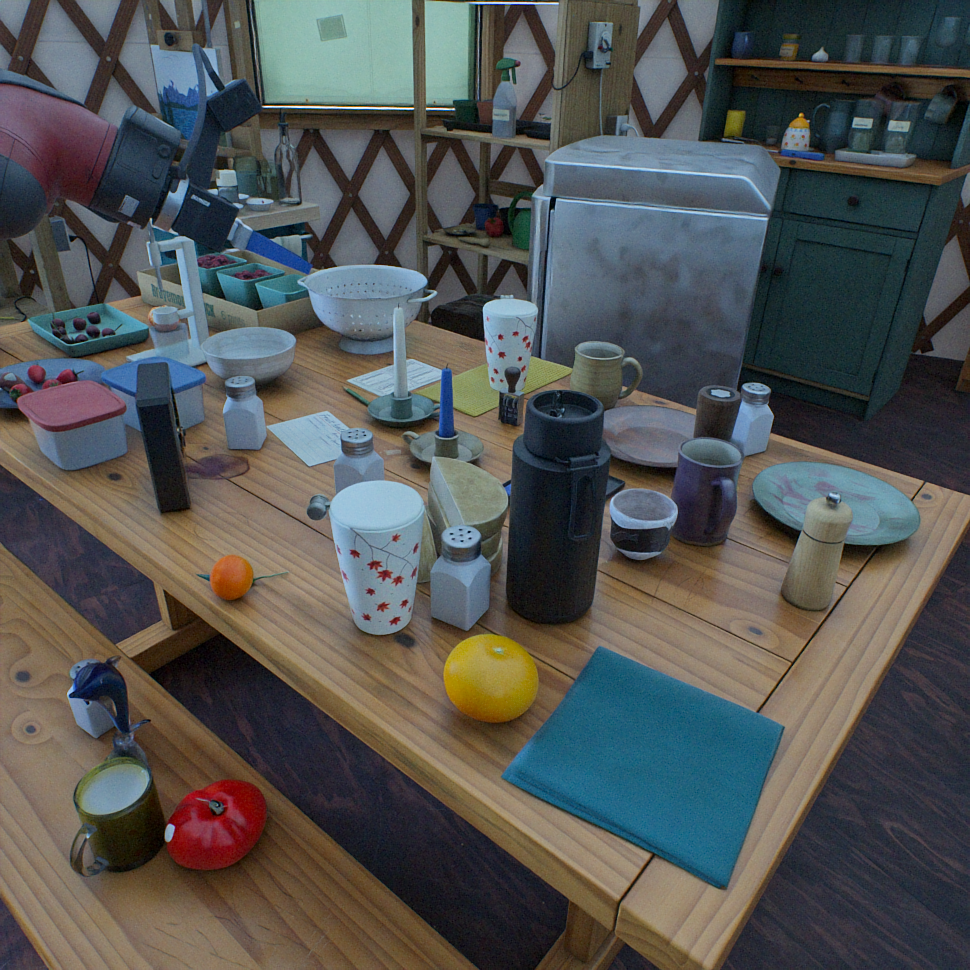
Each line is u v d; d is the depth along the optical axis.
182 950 0.799
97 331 1.453
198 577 0.847
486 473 0.900
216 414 1.200
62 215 3.224
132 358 1.360
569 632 0.786
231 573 0.792
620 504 0.906
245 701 1.695
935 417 3.086
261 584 0.839
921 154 2.930
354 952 0.802
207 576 0.825
